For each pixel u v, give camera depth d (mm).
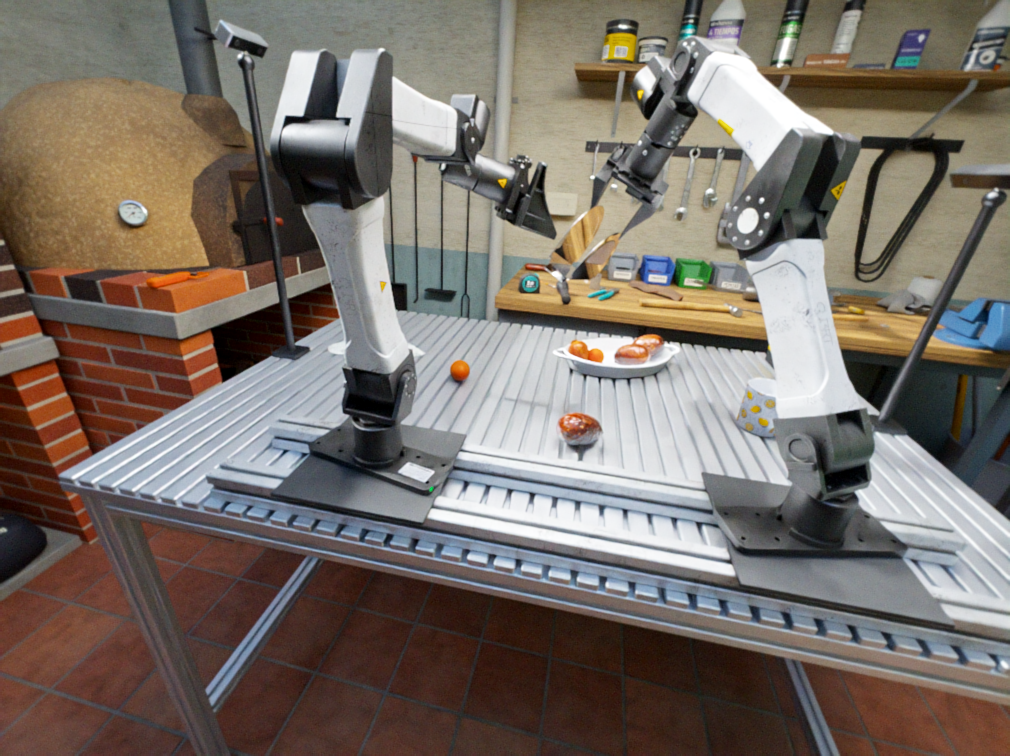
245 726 1082
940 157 1538
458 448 649
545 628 1359
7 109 1312
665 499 599
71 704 1103
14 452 1415
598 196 742
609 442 773
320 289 2195
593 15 1626
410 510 528
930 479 727
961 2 1412
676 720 1149
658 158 682
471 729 1104
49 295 1281
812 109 1601
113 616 1318
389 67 401
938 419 1943
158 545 1559
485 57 1754
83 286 1239
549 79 1738
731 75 532
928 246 1694
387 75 400
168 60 2027
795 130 448
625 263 1916
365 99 379
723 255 1860
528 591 552
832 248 1765
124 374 1346
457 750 1063
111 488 605
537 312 1458
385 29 1789
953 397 1893
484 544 528
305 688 1169
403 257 2172
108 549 687
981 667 448
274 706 1125
